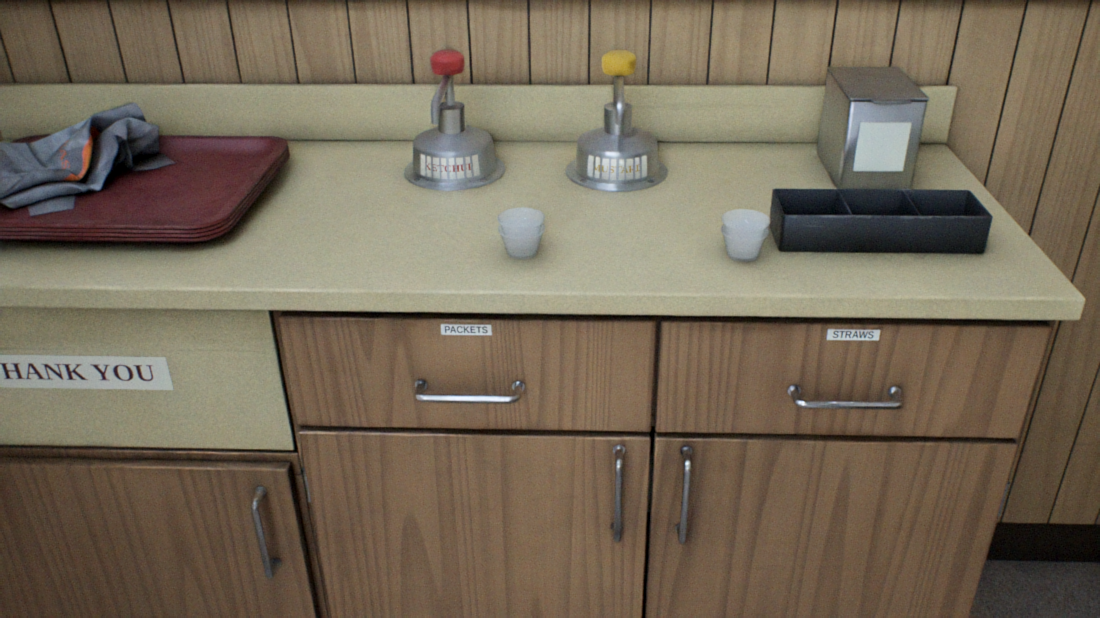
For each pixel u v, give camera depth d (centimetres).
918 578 129.0
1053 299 105.9
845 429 117.5
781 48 144.2
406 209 128.6
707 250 117.0
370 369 115.9
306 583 134.2
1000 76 144.9
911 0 139.9
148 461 125.8
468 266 113.8
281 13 144.6
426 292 108.7
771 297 107.2
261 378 119.3
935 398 114.7
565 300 108.5
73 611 139.0
